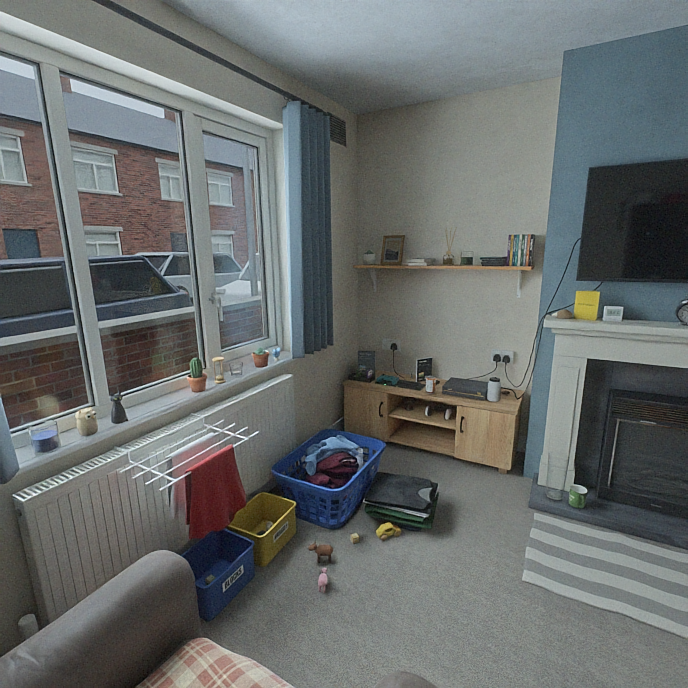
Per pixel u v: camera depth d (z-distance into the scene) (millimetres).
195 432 1811
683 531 2008
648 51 1898
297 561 1924
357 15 1704
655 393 2136
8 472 1164
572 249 2173
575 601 1685
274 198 2460
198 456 1649
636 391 2181
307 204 2294
